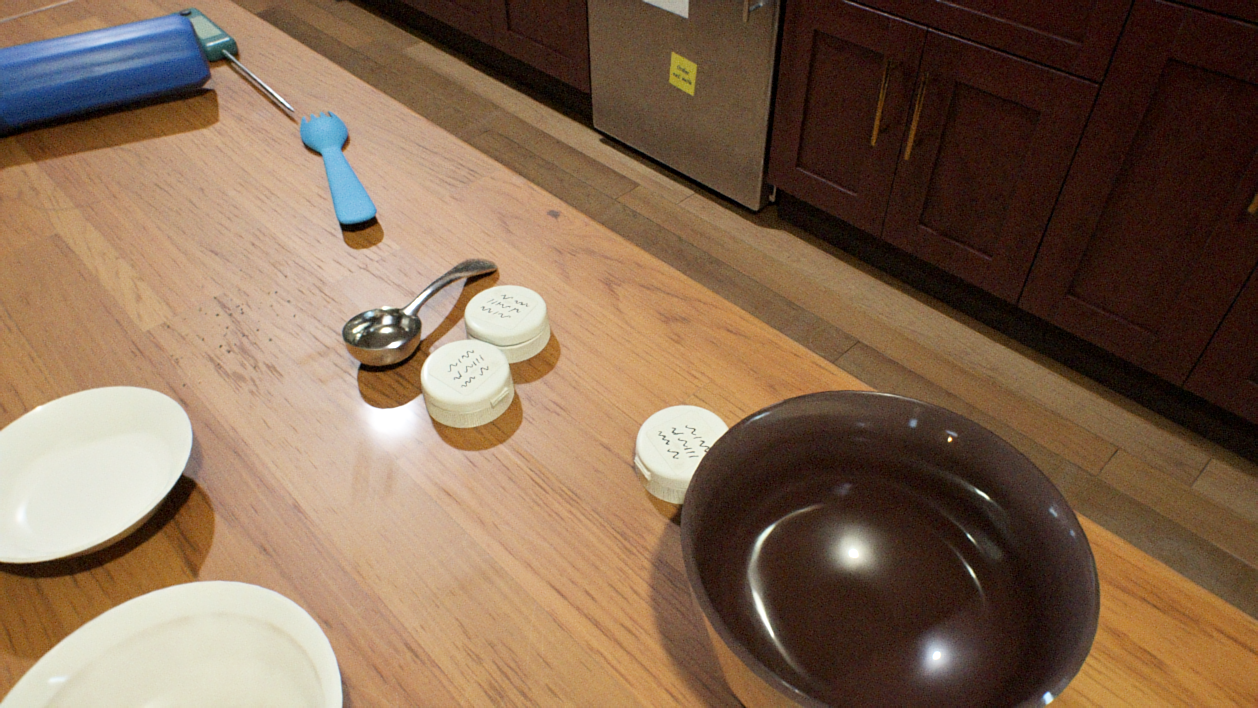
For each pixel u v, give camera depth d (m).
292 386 0.423
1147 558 0.345
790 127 1.830
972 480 0.308
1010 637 0.292
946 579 0.318
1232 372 1.410
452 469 0.384
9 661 0.324
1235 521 1.441
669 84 2.017
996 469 0.299
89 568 0.352
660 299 0.463
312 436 0.400
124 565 0.353
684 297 0.464
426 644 0.325
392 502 0.372
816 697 0.294
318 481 0.381
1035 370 1.698
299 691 0.285
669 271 0.480
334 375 0.428
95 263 0.496
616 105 2.196
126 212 0.532
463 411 0.394
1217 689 0.307
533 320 0.427
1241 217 1.286
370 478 0.382
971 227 1.640
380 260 0.492
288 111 0.617
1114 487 1.497
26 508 0.362
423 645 0.325
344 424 0.405
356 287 0.476
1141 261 1.436
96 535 0.352
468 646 0.324
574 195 2.164
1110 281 1.493
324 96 0.632
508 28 2.391
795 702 0.234
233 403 0.416
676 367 0.426
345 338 0.416
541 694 0.311
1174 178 1.335
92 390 0.387
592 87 2.231
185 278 0.485
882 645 0.310
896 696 0.295
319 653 0.270
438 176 0.553
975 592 0.310
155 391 0.386
